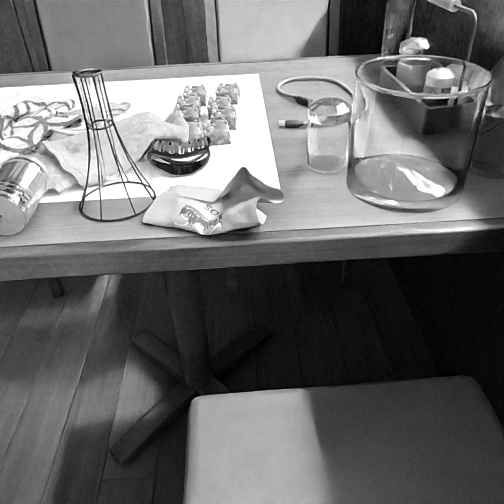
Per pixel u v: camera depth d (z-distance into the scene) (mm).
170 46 2109
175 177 677
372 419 663
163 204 586
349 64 1095
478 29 1034
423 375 1298
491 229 550
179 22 2053
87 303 1587
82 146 708
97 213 608
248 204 529
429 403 680
